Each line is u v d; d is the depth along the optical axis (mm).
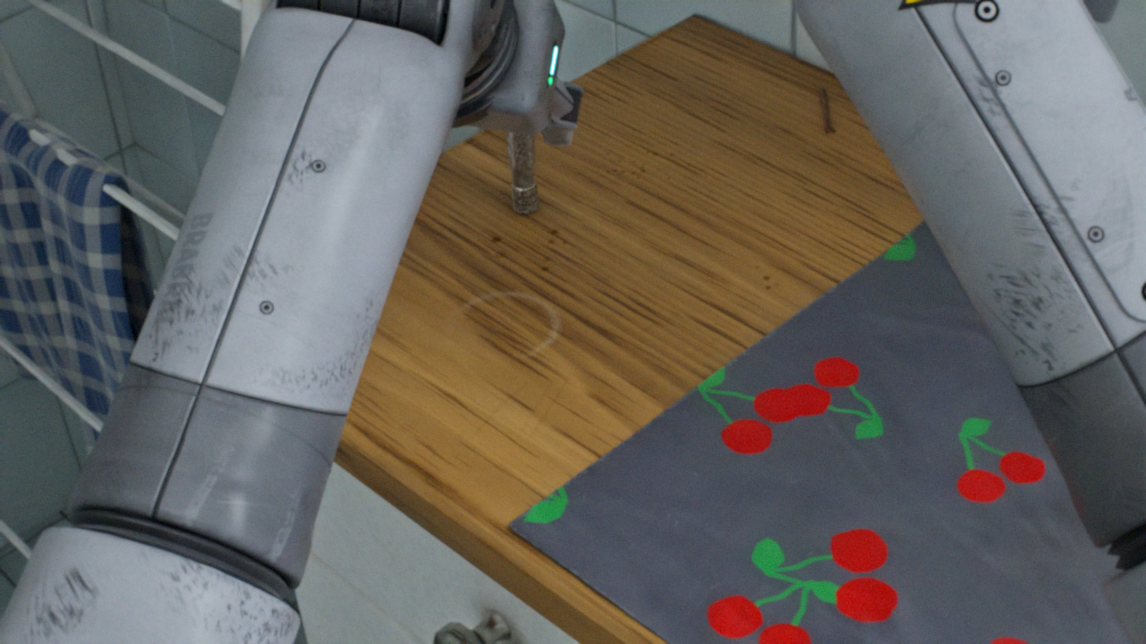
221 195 504
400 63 524
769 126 963
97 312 1176
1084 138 423
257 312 486
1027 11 433
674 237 885
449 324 838
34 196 1207
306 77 514
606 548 715
